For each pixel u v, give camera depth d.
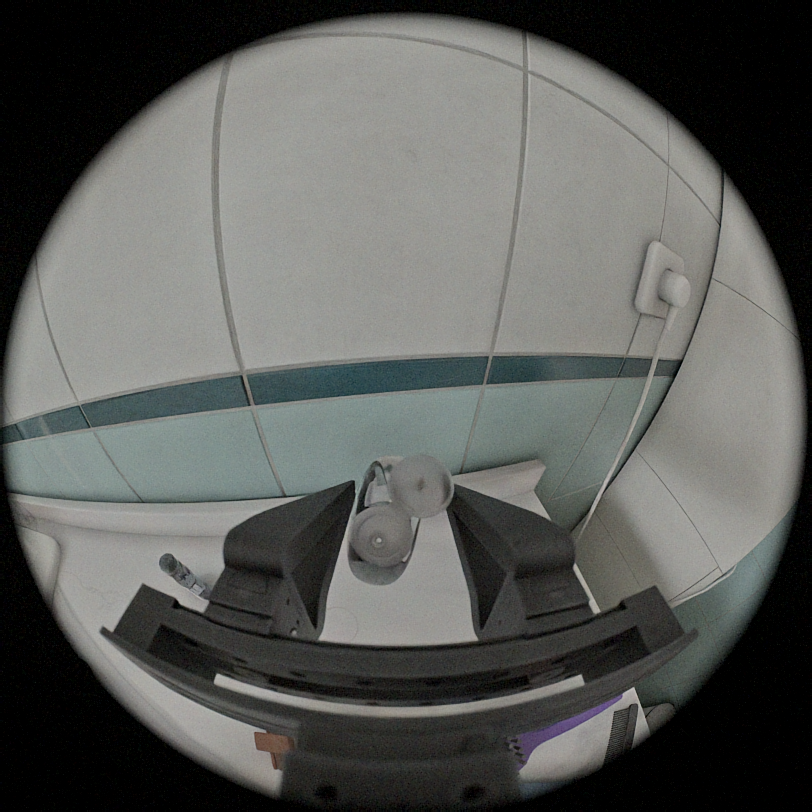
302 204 0.136
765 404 0.162
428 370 0.233
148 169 0.081
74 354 0.129
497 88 0.096
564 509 0.514
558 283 0.206
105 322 0.130
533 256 0.187
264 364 0.197
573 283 0.208
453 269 0.185
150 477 0.231
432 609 0.243
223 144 0.093
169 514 0.240
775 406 0.143
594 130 0.114
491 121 0.116
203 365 0.182
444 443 0.294
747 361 0.188
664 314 0.230
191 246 0.129
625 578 0.428
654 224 0.173
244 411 0.217
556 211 0.164
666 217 0.167
